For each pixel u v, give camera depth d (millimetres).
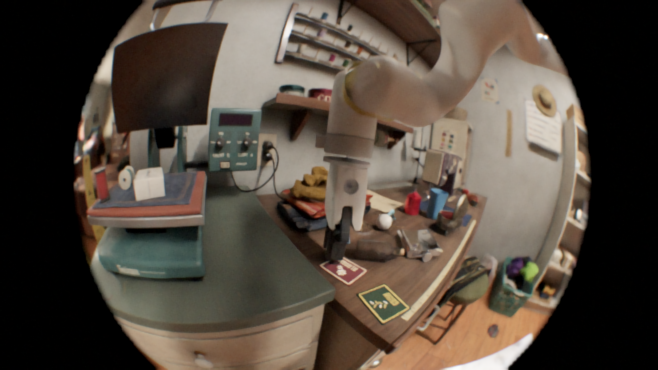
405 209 607
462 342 453
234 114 349
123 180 125
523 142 815
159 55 111
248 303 156
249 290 177
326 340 306
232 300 151
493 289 783
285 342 185
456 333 553
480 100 1142
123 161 691
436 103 210
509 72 749
